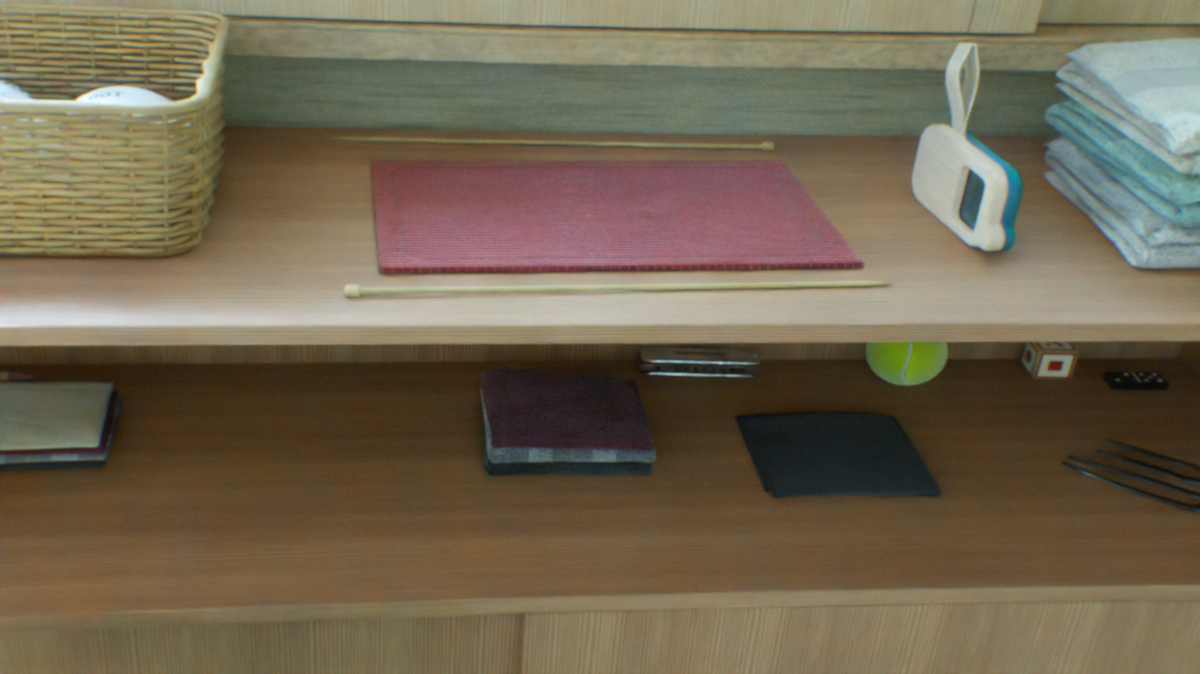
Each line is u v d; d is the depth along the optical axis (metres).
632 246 0.982
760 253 0.982
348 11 1.087
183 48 1.050
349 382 1.251
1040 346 1.315
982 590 1.041
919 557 1.068
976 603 1.051
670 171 1.113
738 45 1.127
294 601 0.983
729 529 1.085
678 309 0.907
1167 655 1.099
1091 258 1.013
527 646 1.026
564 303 0.906
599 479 1.136
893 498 1.136
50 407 1.140
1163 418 1.274
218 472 1.117
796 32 1.138
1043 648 1.082
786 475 1.142
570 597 1.003
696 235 1.005
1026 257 1.009
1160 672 1.108
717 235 1.007
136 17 1.036
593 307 0.903
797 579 1.035
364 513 1.078
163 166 0.889
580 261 0.954
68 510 1.064
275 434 1.170
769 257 0.976
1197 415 1.283
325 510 1.079
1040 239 1.039
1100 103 1.066
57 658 1.004
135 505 1.073
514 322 0.878
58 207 0.896
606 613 1.018
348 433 1.177
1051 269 0.993
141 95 0.976
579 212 1.030
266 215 1.003
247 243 0.959
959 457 1.196
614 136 1.189
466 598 0.995
